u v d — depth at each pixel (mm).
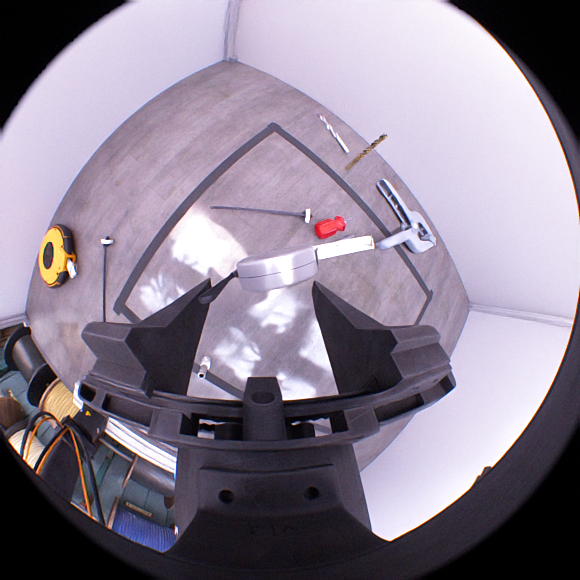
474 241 325
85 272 216
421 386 51
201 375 239
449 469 201
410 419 448
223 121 266
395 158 334
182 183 260
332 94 269
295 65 226
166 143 242
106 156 204
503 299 333
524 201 130
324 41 139
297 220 313
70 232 195
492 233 258
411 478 270
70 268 175
